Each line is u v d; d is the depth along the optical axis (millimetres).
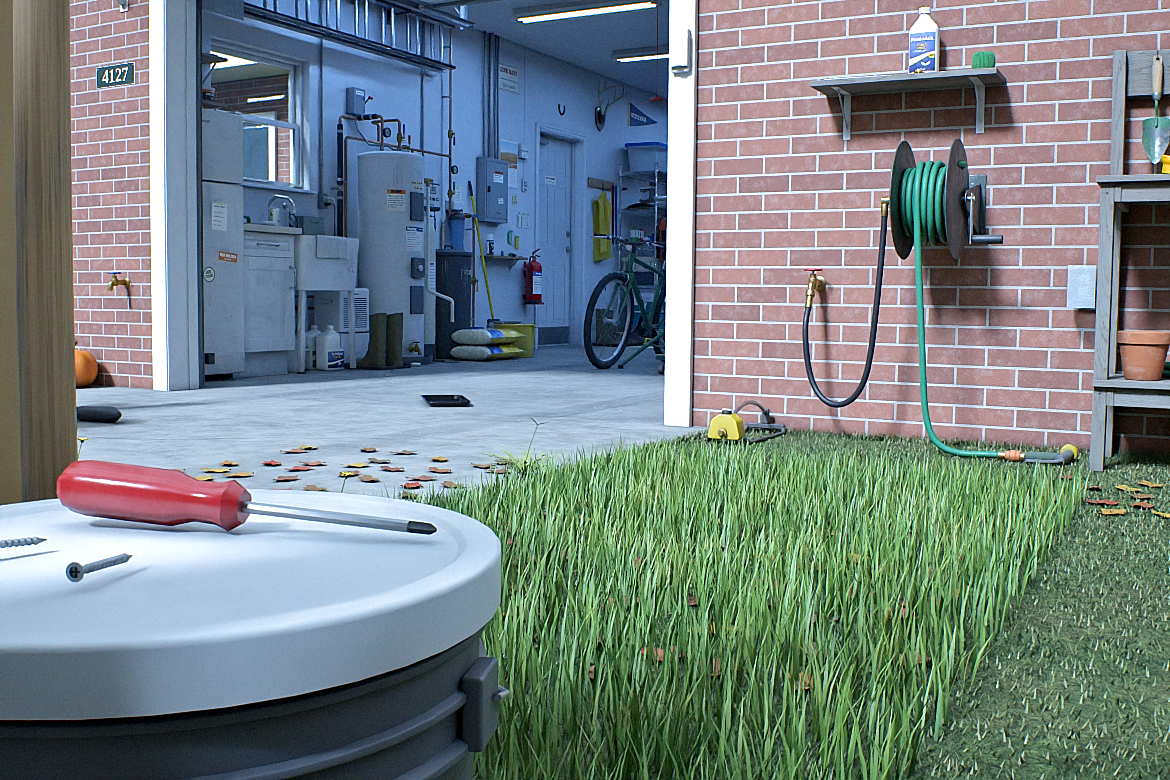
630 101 12173
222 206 6295
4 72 1217
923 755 1227
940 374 3926
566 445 3799
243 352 6572
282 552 530
